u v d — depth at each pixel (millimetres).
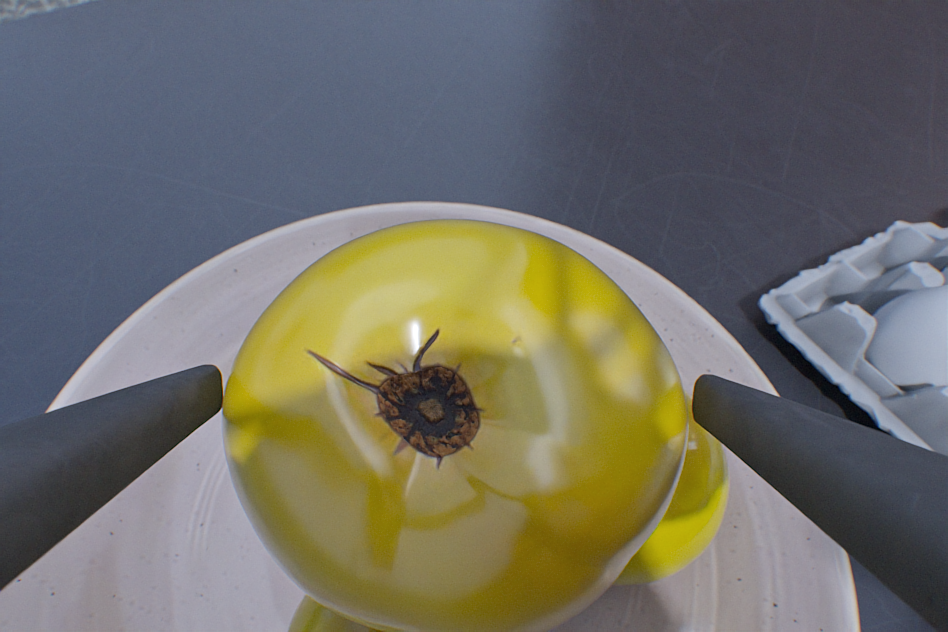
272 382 102
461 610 96
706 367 225
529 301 101
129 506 201
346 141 351
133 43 408
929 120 375
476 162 342
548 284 104
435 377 107
